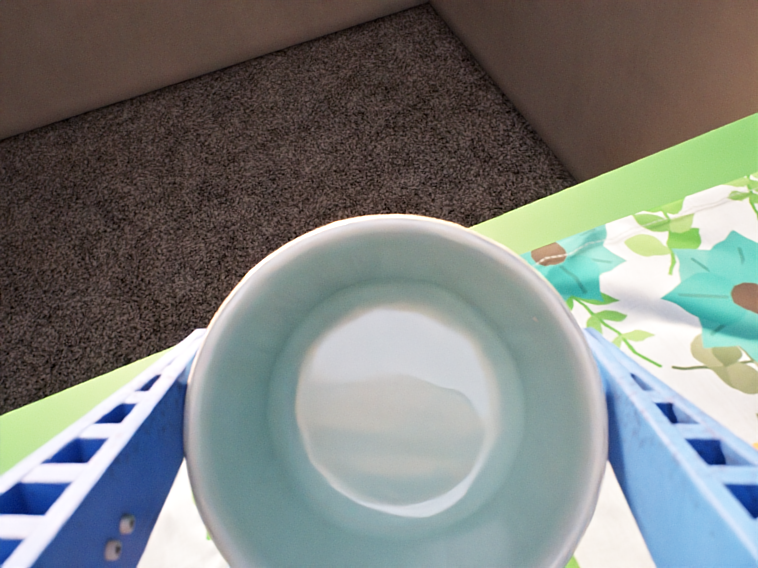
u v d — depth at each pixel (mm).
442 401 169
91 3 1666
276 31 1897
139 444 103
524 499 143
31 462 93
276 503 147
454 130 1628
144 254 1508
